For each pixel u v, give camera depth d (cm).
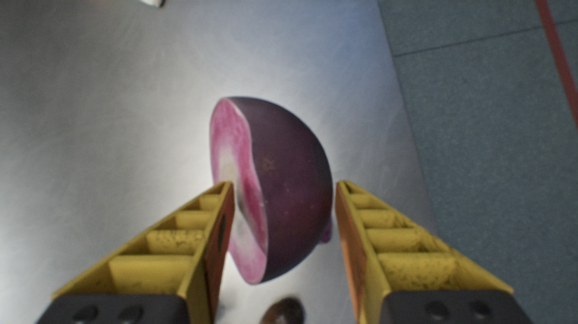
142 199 50.5
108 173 51.1
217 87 52.8
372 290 8.9
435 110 144.0
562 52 146.7
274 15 54.3
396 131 51.4
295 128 13.5
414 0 151.2
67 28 54.6
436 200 138.6
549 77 145.2
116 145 51.7
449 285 9.6
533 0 150.3
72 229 50.0
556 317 131.6
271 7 54.5
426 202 49.8
